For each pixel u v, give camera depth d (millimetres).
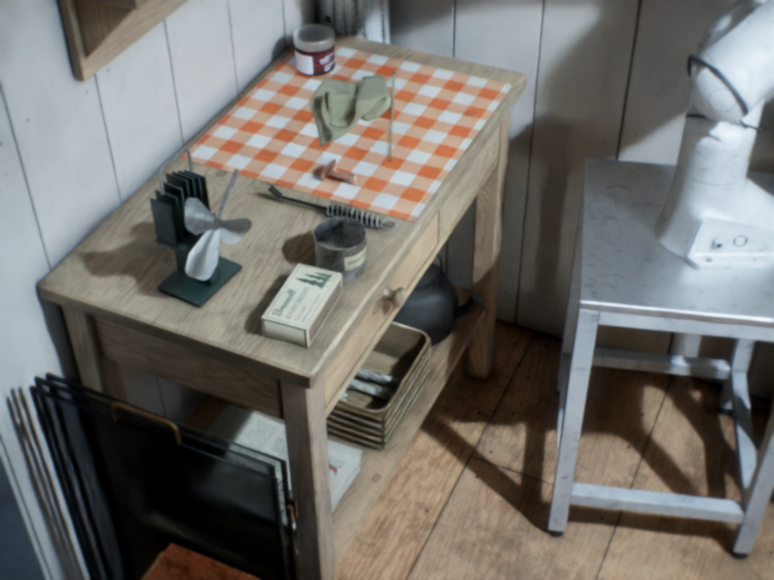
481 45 2177
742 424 2180
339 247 1624
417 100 1937
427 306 2169
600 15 2030
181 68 1783
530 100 2207
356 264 1561
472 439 2336
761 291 1760
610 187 1976
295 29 2106
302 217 1688
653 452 2304
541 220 2379
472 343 2401
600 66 2094
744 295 1753
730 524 2163
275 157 1809
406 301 2164
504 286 2542
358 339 1633
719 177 1730
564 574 2082
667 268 1805
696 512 2034
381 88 1944
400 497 2223
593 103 2149
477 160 1948
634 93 2097
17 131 1462
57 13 1470
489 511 2194
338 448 1979
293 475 1629
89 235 1664
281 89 1970
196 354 1569
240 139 1850
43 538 1784
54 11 1464
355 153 1815
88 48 1504
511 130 2270
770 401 2408
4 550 1640
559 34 2090
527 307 2551
